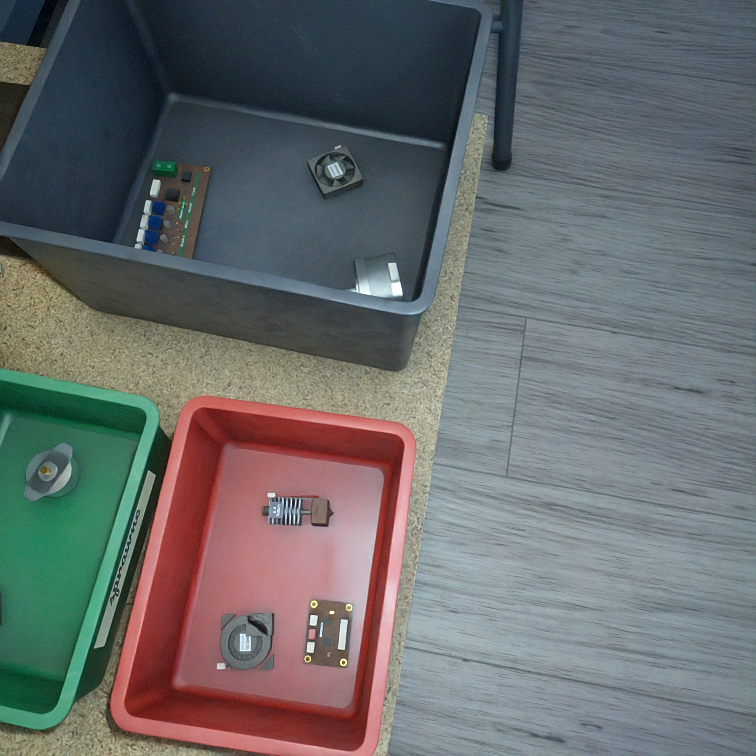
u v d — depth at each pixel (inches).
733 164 34.61
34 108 19.19
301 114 26.17
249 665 20.07
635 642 27.75
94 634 17.81
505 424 30.50
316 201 25.26
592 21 37.37
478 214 33.74
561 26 37.26
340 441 20.84
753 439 30.31
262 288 18.30
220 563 21.33
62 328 23.88
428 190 25.40
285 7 21.70
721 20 37.38
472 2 20.27
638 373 31.24
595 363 31.38
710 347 31.62
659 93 35.93
